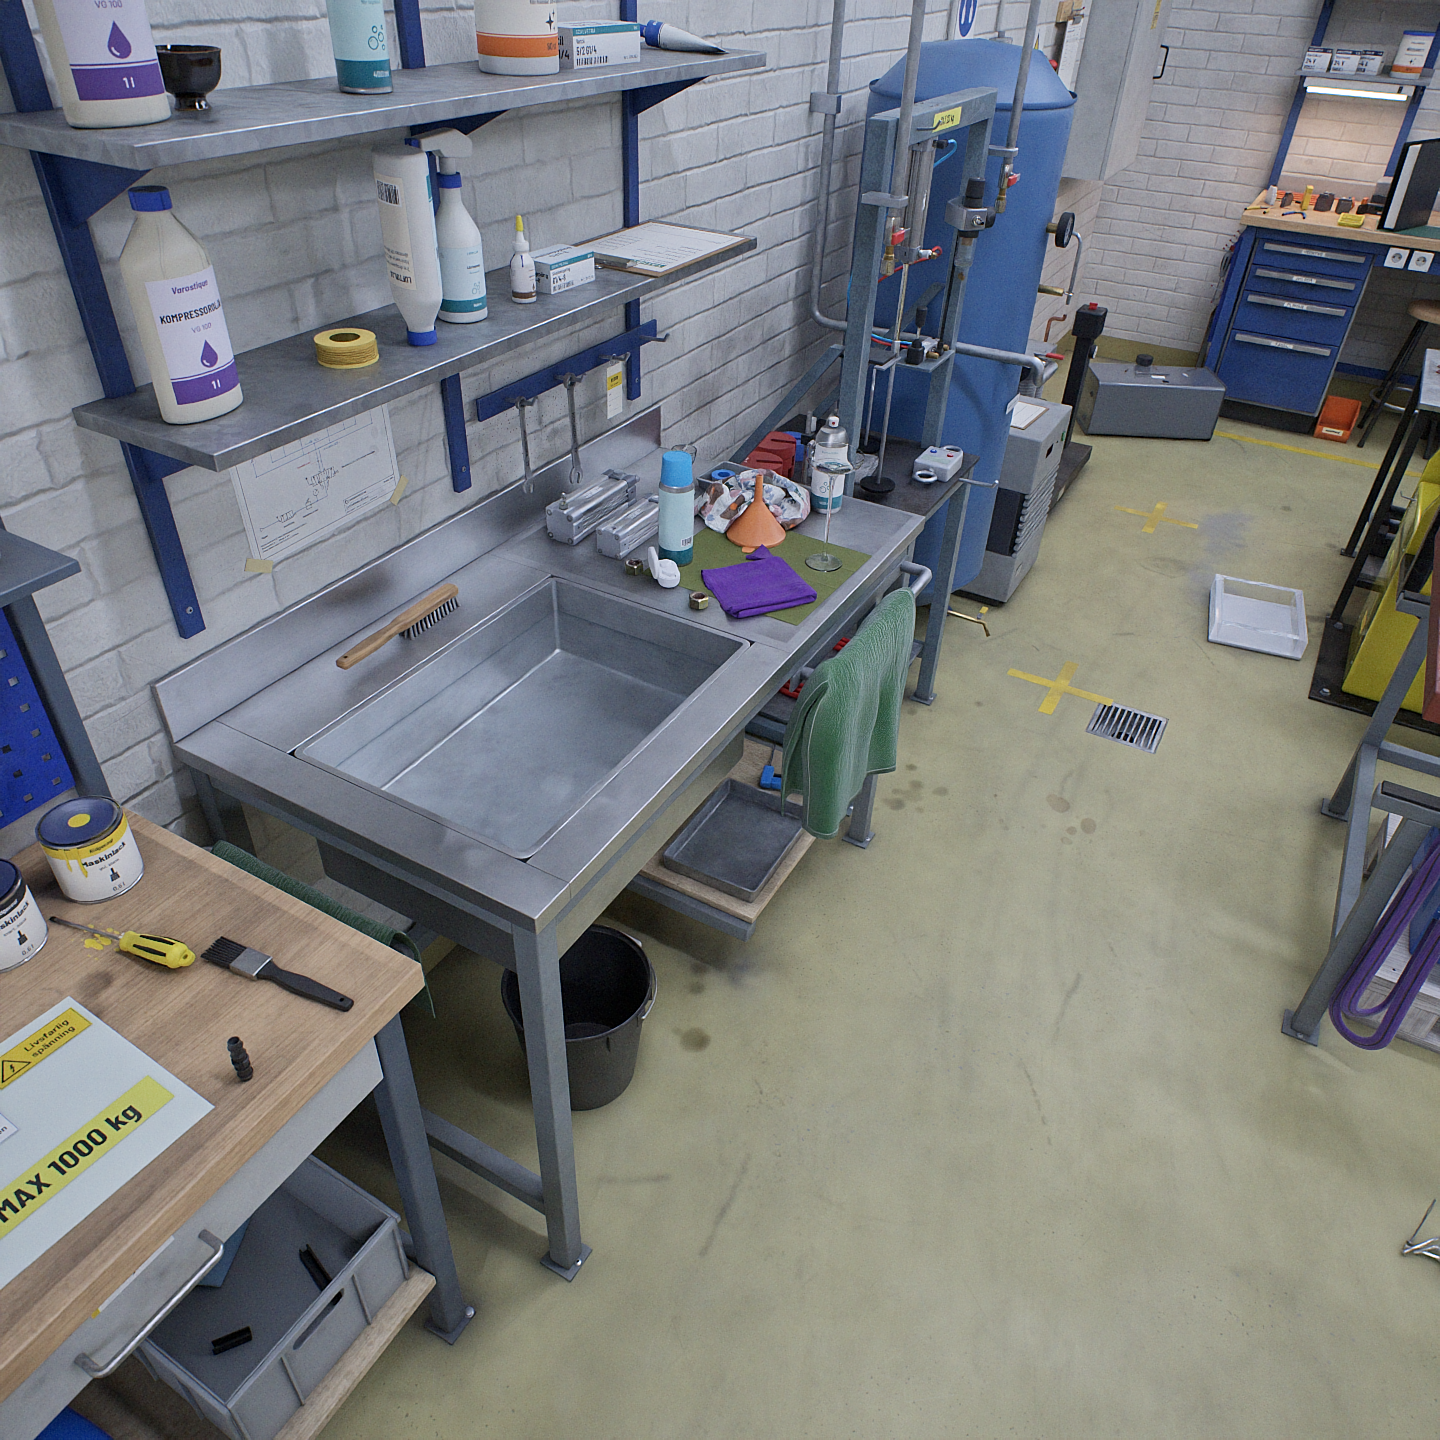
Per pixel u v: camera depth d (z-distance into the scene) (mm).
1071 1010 2315
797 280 2818
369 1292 1539
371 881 1601
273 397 1316
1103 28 4314
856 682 1867
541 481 2098
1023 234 2643
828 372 3190
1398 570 3031
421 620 1788
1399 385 5282
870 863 2655
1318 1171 2032
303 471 1599
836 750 1889
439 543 1895
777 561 1990
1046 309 5278
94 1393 1482
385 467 1742
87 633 1381
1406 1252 1903
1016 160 2520
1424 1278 1876
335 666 1706
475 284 1548
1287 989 2382
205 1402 1336
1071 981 2379
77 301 1230
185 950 1231
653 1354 1734
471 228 1513
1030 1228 1924
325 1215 1676
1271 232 4664
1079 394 4438
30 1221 999
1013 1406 1691
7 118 1085
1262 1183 2009
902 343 2633
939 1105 2118
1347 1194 1997
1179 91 5119
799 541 2101
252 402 1300
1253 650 3501
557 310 1640
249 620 1603
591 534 2096
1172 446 4887
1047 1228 1925
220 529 1506
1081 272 5686
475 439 1914
